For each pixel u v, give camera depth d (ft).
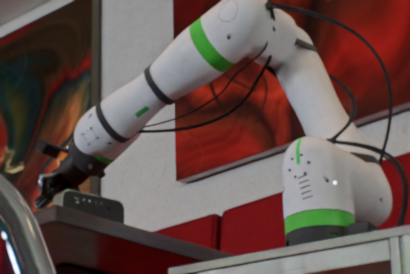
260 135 13.299
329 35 12.982
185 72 8.555
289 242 7.551
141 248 7.829
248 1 8.352
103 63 15.757
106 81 15.622
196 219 13.452
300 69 8.688
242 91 13.658
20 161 16.146
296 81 8.668
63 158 9.752
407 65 12.172
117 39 15.686
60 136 15.698
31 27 16.748
